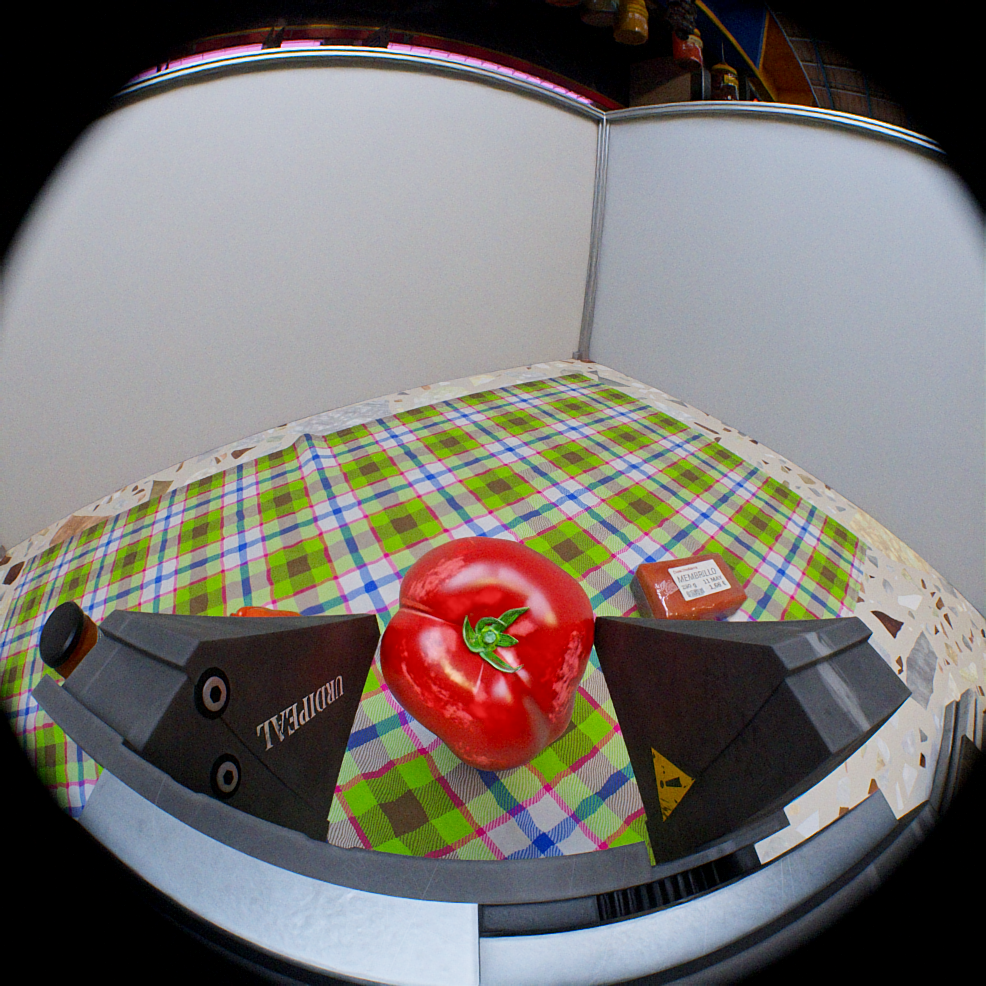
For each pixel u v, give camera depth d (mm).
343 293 476
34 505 226
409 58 254
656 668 72
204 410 424
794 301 403
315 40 416
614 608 282
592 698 218
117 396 307
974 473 196
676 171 452
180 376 372
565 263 681
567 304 749
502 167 479
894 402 309
